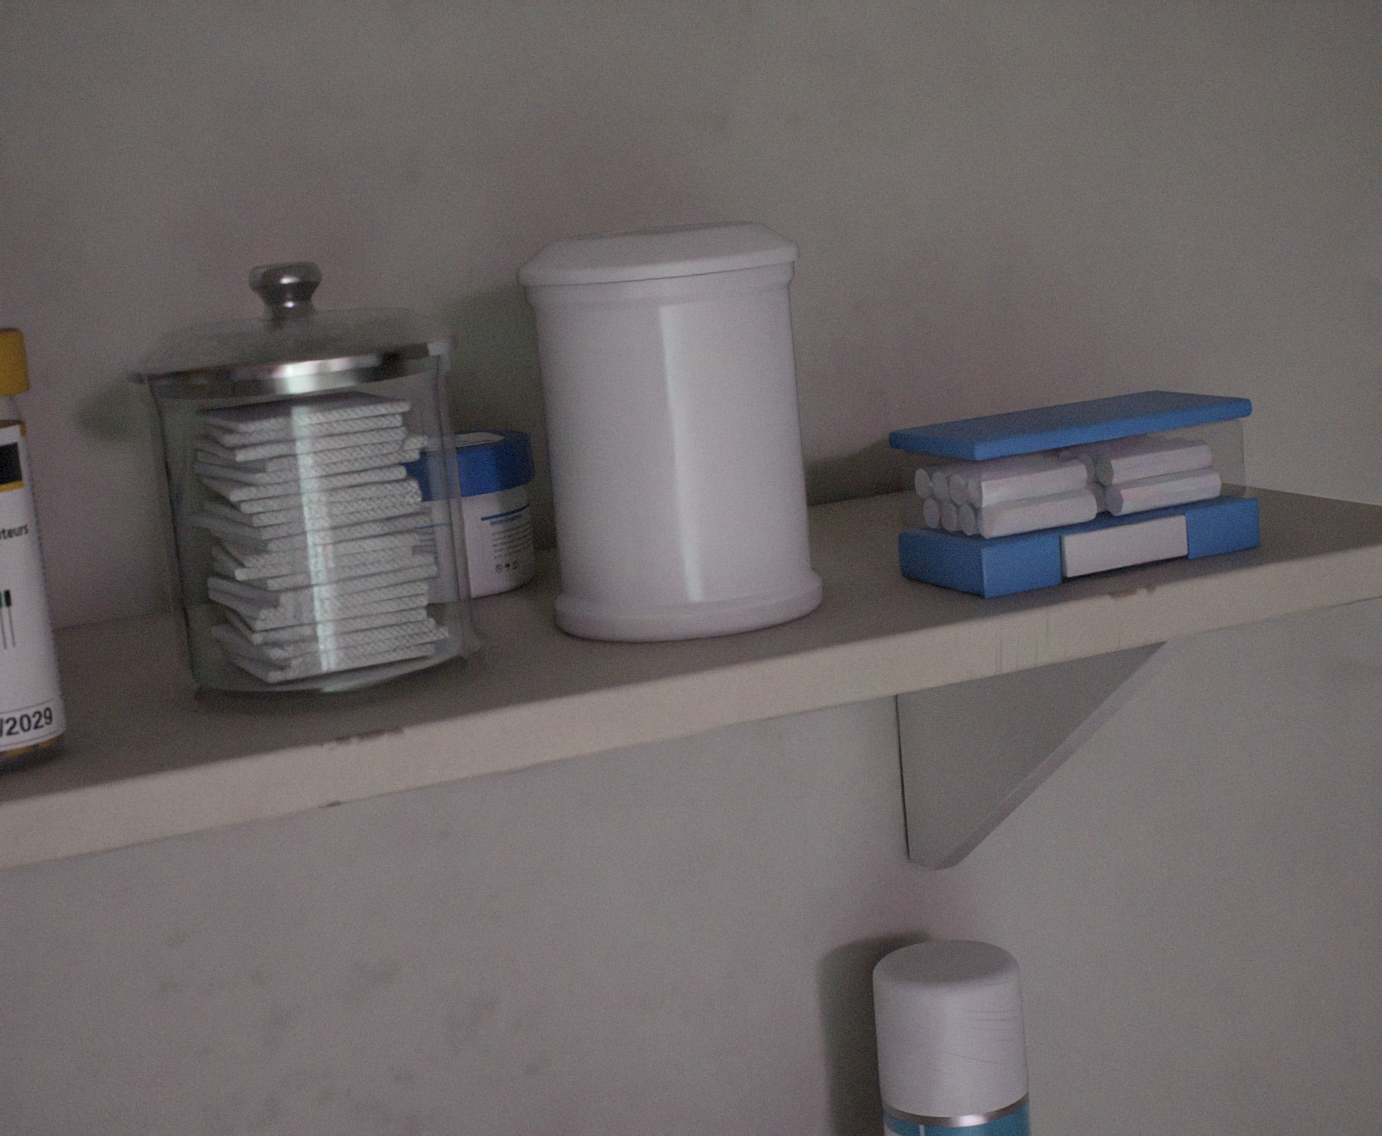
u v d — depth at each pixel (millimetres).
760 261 723
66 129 835
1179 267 1030
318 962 908
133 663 774
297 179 870
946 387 990
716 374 723
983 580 752
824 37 949
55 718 653
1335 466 1077
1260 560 774
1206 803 1069
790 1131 1001
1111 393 1024
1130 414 775
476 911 932
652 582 732
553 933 946
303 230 873
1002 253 994
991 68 982
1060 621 737
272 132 864
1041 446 755
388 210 885
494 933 936
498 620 790
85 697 729
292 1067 908
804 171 953
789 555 746
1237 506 791
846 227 963
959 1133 914
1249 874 1084
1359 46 1056
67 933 868
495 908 935
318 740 648
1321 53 1048
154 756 646
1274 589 769
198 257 859
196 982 889
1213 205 1034
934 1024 908
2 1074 864
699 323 719
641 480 726
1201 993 1080
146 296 853
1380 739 1105
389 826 913
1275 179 1046
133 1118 885
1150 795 1056
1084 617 741
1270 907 1091
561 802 941
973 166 984
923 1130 918
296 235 872
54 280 839
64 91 833
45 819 617
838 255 963
